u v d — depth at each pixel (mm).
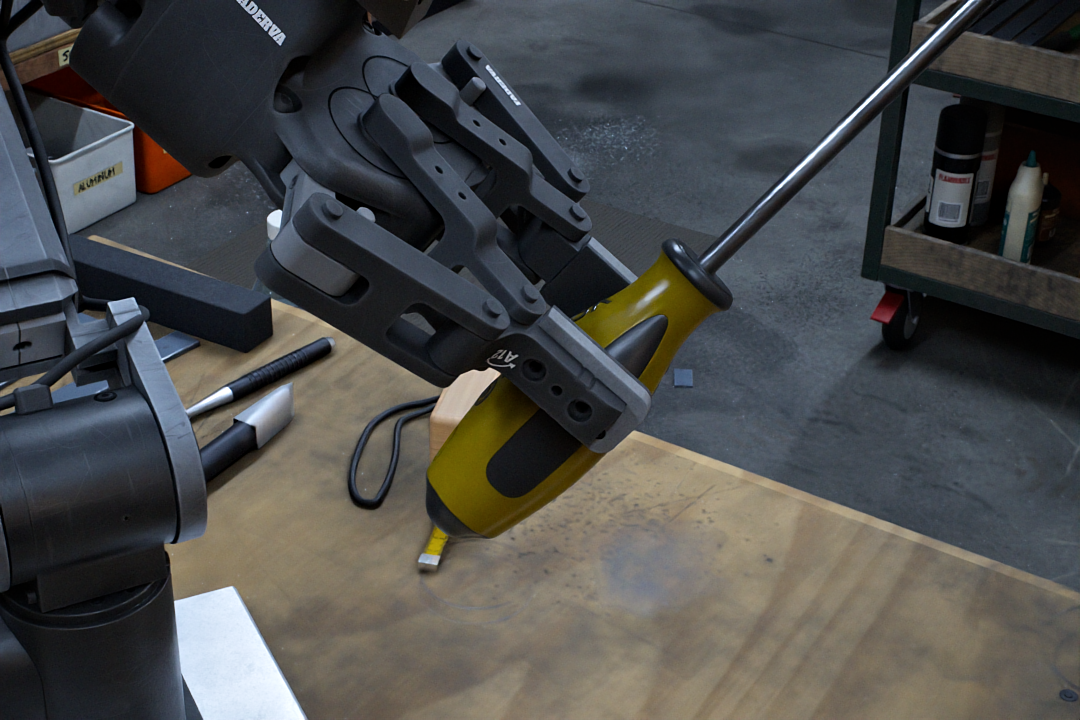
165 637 664
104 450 618
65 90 3171
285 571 824
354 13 457
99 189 2909
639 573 828
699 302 479
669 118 3359
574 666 771
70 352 668
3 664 640
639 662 774
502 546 844
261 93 439
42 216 678
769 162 3194
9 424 619
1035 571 2168
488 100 519
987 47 2280
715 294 477
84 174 2867
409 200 454
